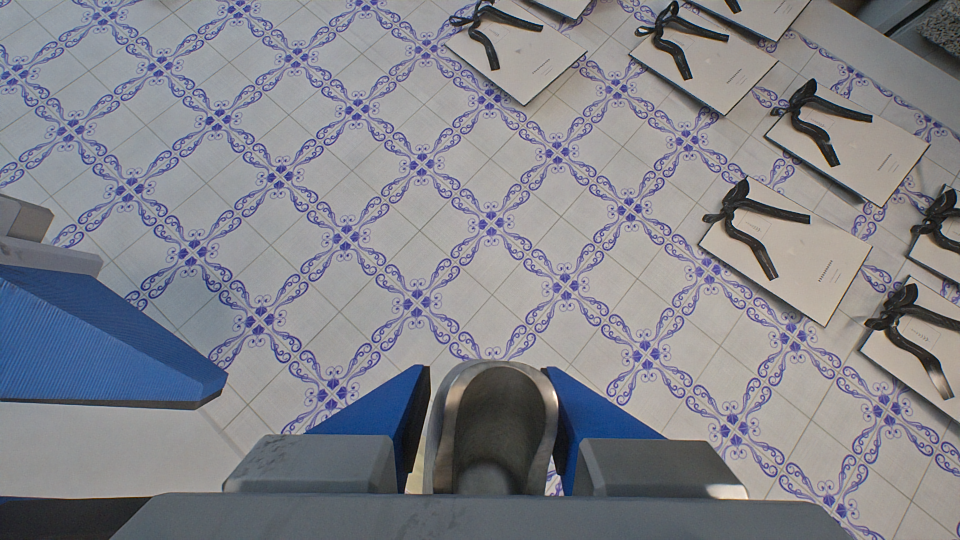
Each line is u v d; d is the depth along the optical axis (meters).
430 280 0.341
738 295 0.347
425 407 0.091
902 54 0.425
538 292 0.342
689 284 0.348
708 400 0.323
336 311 0.331
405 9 0.417
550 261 0.349
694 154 0.383
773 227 0.355
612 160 0.378
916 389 0.321
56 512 0.058
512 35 0.401
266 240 0.345
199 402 0.063
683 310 0.342
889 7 0.565
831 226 0.352
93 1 0.405
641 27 0.406
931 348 0.331
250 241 0.345
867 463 0.314
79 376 0.055
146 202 0.351
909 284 0.337
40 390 0.052
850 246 0.345
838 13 0.437
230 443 0.302
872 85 0.412
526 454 0.079
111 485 0.293
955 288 0.356
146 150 0.364
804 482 0.309
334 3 0.416
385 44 0.405
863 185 0.362
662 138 0.387
